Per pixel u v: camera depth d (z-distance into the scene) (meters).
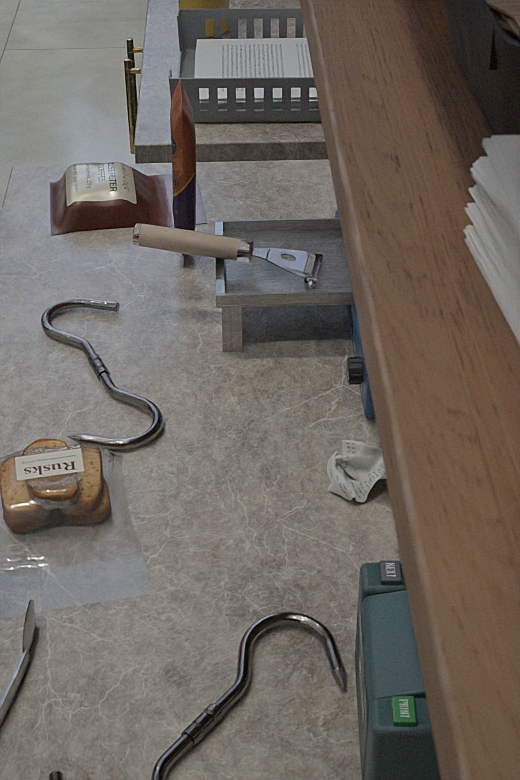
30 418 1.165
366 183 0.594
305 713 0.892
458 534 0.401
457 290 0.518
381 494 1.078
